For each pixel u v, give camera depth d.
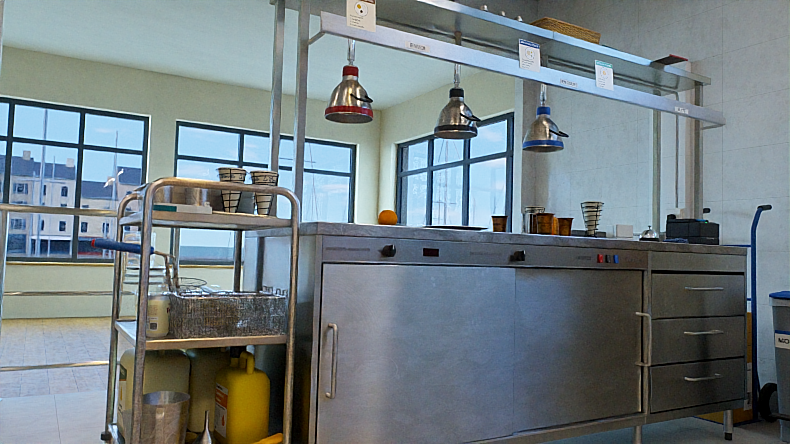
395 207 8.818
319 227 1.742
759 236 3.442
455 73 2.440
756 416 3.187
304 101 1.963
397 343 1.869
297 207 1.767
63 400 3.172
